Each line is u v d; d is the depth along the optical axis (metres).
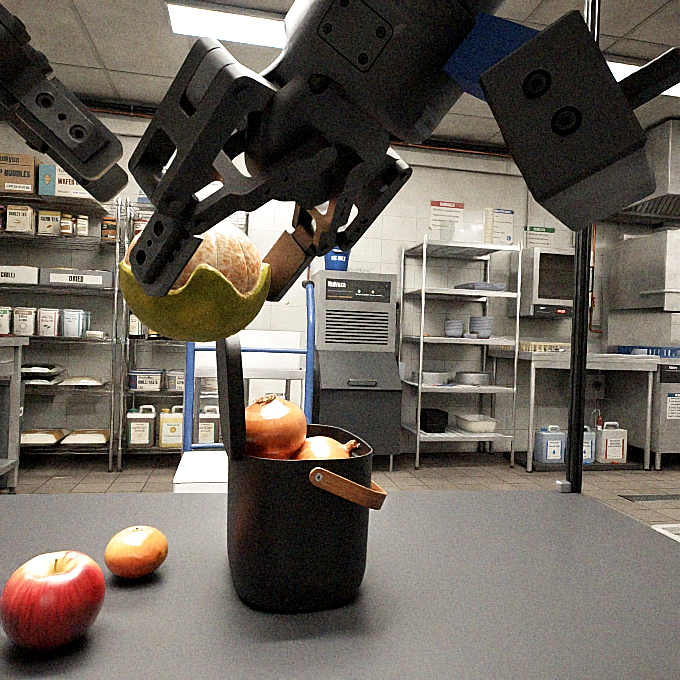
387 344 4.081
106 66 3.552
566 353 4.028
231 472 0.544
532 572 0.609
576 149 0.152
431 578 0.585
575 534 0.737
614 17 2.826
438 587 0.564
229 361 0.472
